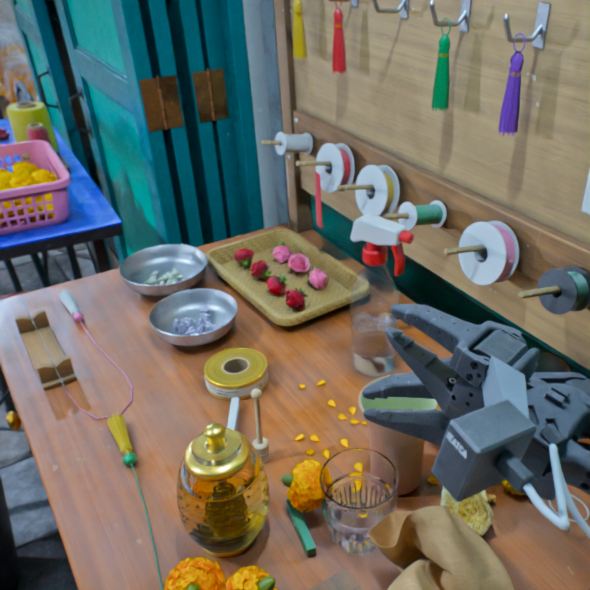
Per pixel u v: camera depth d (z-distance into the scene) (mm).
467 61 847
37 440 891
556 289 750
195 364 1019
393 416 527
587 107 719
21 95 2660
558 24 721
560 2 711
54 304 1174
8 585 1537
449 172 937
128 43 1467
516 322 913
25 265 2878
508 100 756
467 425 342
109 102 1787
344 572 661
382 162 1041
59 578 1595
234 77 1572
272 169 1720
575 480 393
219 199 1735
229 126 1662
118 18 1468
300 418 910
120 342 1073
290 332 1085
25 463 1906
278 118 1611
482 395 418
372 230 875
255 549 737
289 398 946
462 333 432
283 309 1139
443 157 939
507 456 342
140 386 978
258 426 819
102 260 1591
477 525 743
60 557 1642
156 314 1080
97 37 1684
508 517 767
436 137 939
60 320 1131
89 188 1638
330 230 1620
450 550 654
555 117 757
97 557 737
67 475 838
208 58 1565
